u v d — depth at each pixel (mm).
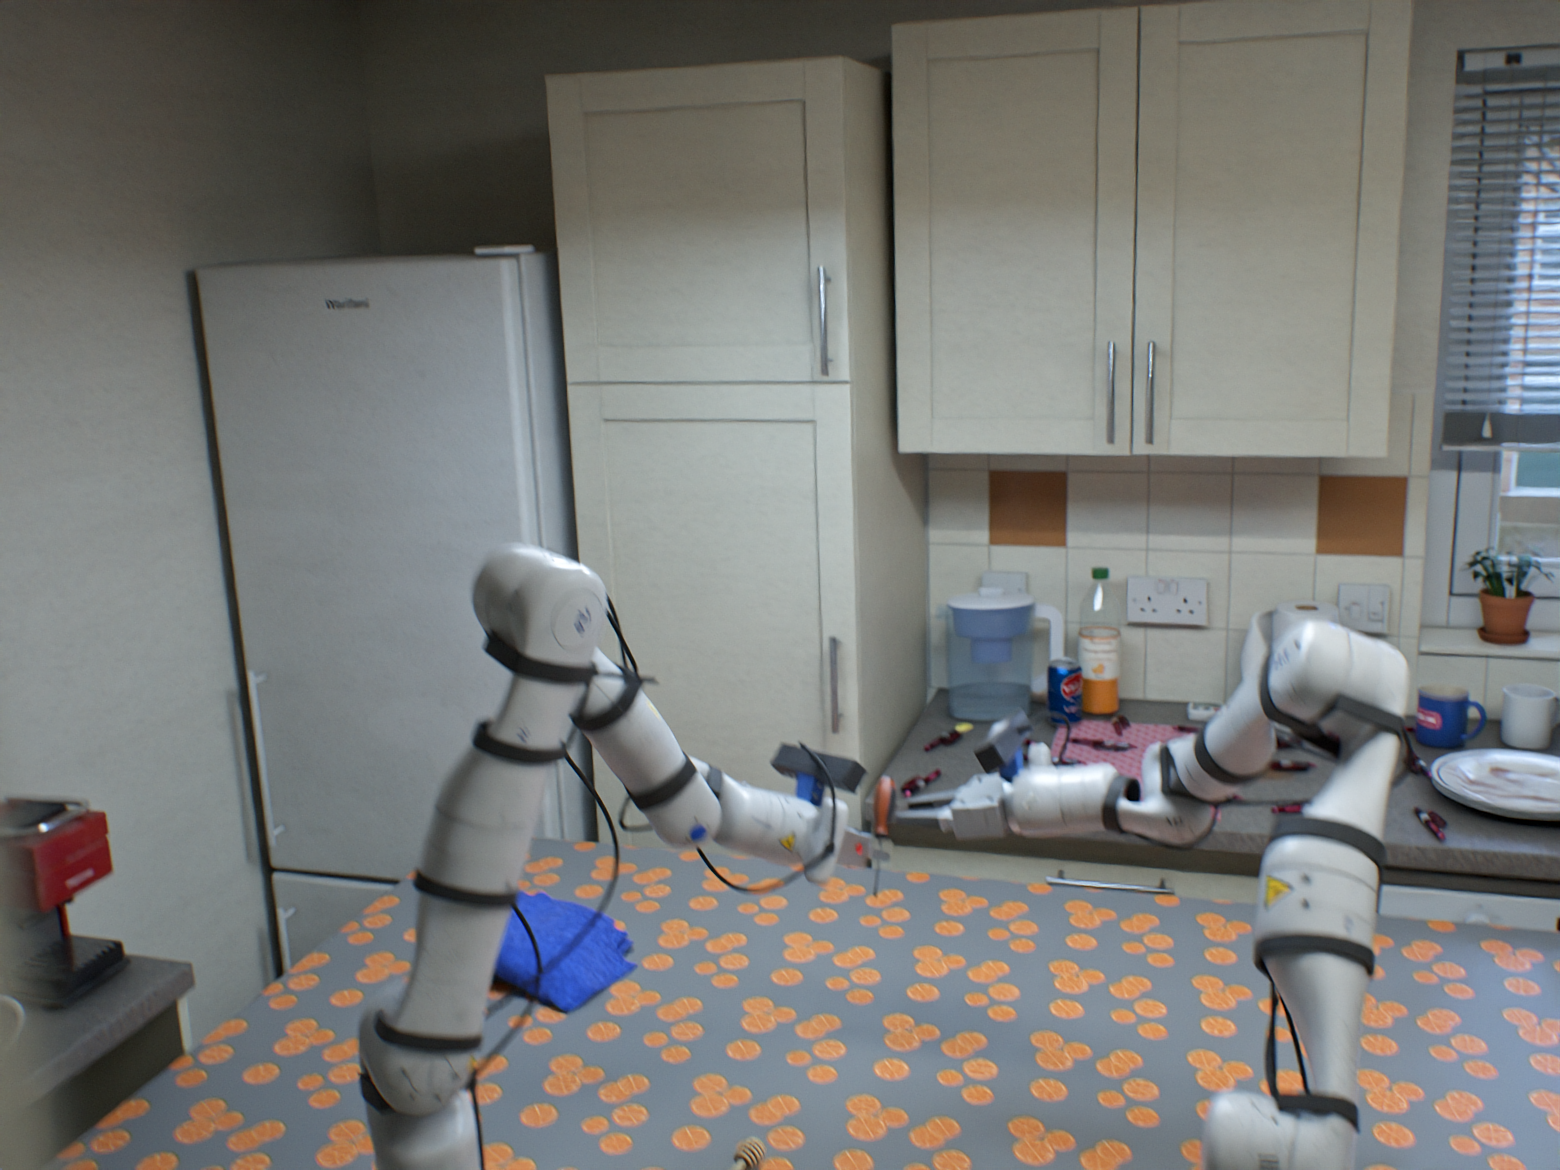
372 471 2546
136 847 2518
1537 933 2108
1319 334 2372
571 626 1272
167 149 2534
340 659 2655
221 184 2669
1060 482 2862
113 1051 2046
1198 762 1478
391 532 2563
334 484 2574
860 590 2475
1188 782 1509
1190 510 2803
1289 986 1176
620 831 2683
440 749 2637
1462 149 2554
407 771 2669
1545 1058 1802
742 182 2351
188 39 2574
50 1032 1821
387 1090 1287
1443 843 2216
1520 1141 1646
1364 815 1225
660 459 2501
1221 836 2296
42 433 2291
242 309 2546
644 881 2378
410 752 2657
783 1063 1850
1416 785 2439
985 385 2545
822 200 2313
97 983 1916
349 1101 1801
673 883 2367
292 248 2873
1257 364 2409
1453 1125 1678
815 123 2289
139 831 2524
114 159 2417
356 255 2883
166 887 2592
